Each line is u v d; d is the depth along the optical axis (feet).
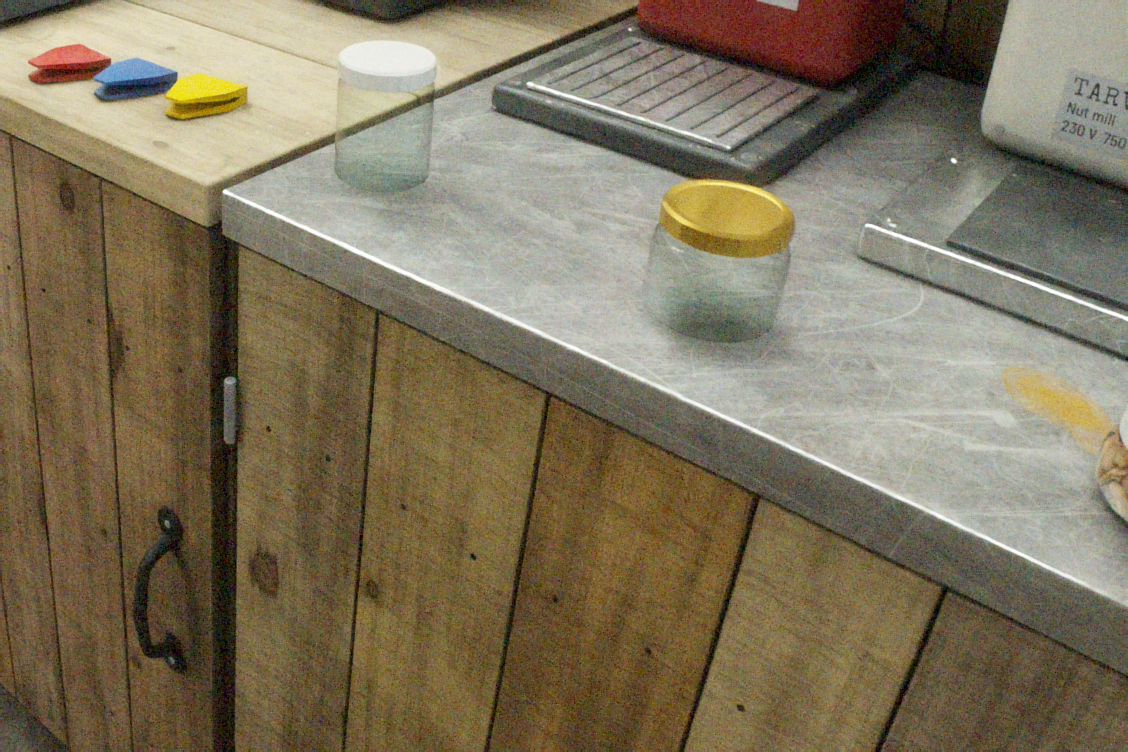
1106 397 2.012
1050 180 2.554
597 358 2.199
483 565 2.634
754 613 2.134
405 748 3.069
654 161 2.882
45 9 4.043
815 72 3.081
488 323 2.360
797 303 2.329
